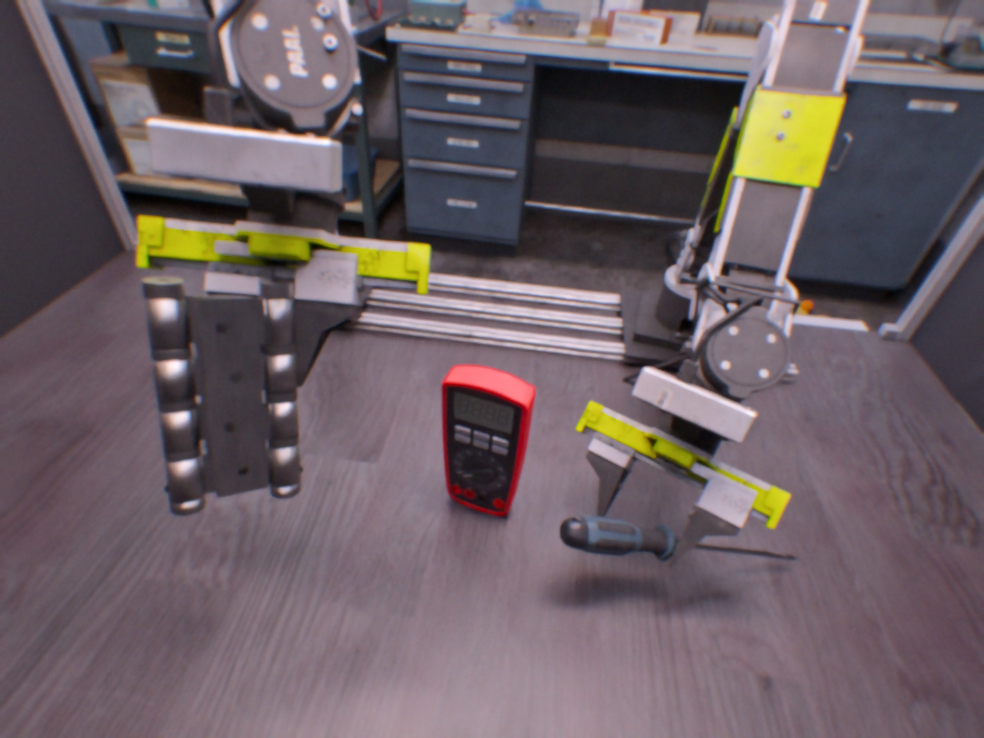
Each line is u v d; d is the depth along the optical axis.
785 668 0.487
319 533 0.563
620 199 2.973
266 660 0.468
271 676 0.458
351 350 0.798
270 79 0.278
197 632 0.483
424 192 2.460
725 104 2.564
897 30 2.322
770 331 0.420
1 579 0.511
